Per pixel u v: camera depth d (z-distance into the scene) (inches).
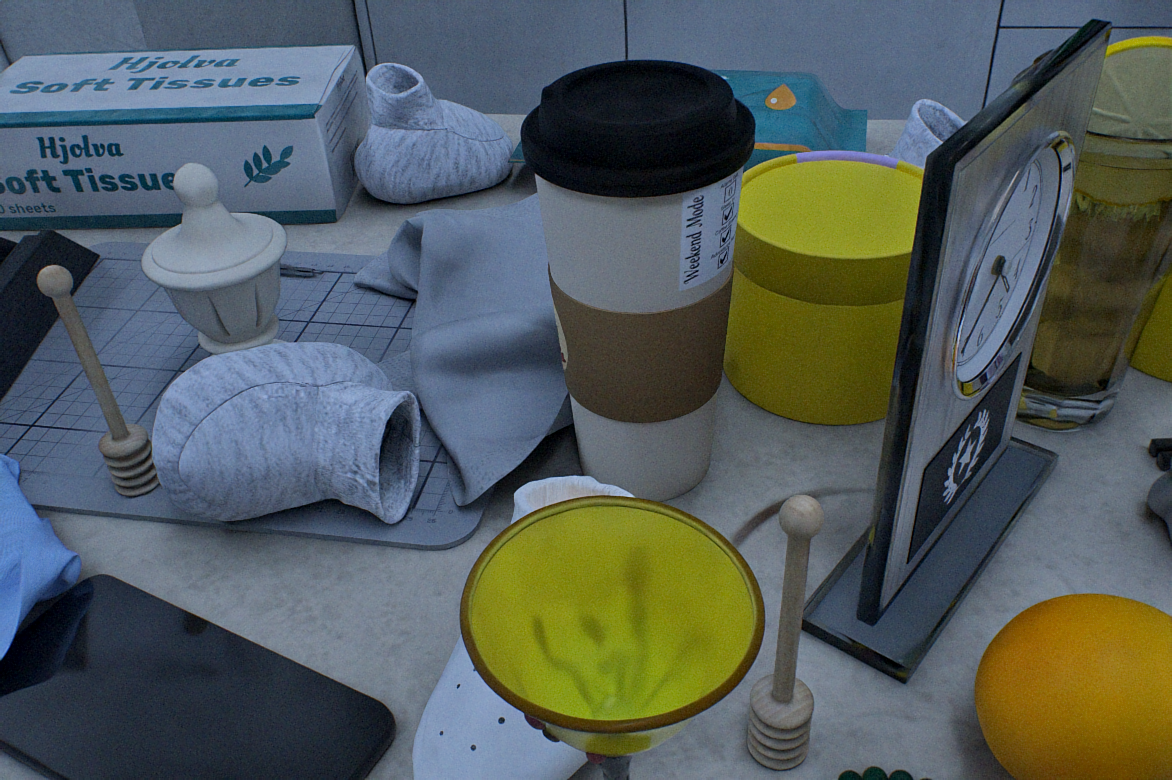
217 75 26.73
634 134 13.82
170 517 18.10
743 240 18.29
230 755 14.11
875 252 17.56
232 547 17.64
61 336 22.66
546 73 72.65
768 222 18.51
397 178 25.94
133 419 20.28
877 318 17.93
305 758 14.02
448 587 16.72
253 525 17.85
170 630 15.84
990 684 12.82
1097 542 16.79
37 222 26.55
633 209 14.25
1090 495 17.61
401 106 25.02
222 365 16.50
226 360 16.59
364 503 17.07
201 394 16.25
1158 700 11.68
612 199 14.20
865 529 17.26
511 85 73.55
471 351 19.42
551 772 13.04
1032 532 17.02
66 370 21.66
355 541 17.56
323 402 16.67
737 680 7.64
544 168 14.48
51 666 15.42
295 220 26.21
